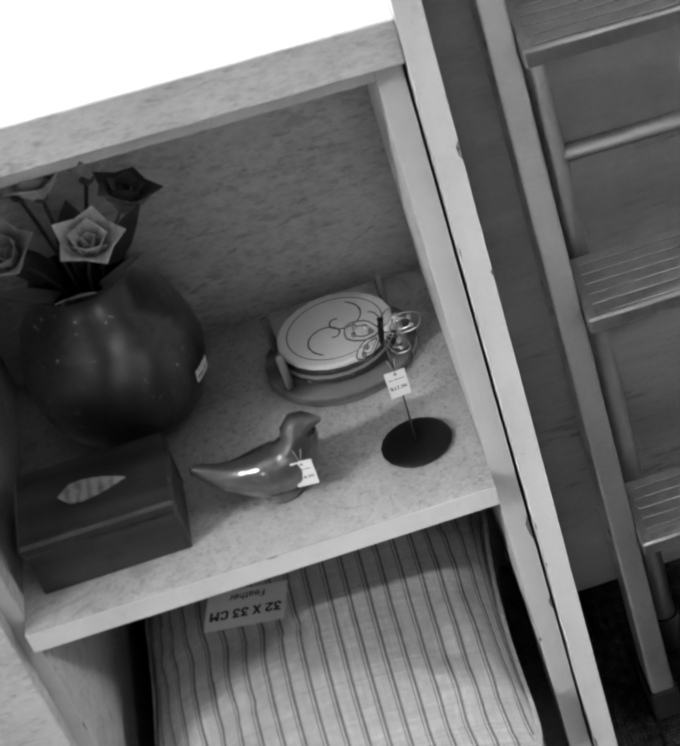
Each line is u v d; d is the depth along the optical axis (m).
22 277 1.346
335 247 1.505
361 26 1.065
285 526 1.320
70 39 1.105
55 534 1.271
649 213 1.591
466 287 1.236
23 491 1.312
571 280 1.436
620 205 1.576
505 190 1.531
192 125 1.094
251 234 1.474
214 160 1.423
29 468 1.413
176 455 1.399
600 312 1.442
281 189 1.457
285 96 1.077
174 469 1.349
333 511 1.325
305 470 1.323
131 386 1.344
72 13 1.132
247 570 1.297
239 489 1.325
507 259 1.575
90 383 1.335
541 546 1.360
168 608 1.296
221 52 1.065
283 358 1.406
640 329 1.667
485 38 1.316
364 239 1.509
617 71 1.494
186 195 1.435
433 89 1.099
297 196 1.465
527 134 1.362
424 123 1.112
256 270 1.496
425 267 1.355
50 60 1.088
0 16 1.143
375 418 1.399
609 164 1.547
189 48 1.075
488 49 1.320
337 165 1.459
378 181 1.480
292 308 1.524
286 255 1.496
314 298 1.530
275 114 1.415
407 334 1.457
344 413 1.409
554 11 1.333
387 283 1.531
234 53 1.062
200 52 1.069
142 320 1.344
